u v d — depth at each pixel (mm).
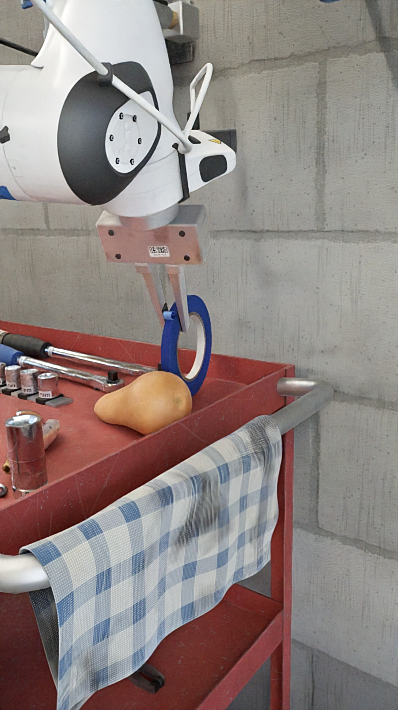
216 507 460
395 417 708
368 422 728
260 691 947
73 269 985
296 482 813
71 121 377
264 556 539
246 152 744
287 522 759
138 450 505
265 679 935
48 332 976
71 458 558
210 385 763
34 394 735
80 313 999
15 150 395
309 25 661
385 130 637
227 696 697
